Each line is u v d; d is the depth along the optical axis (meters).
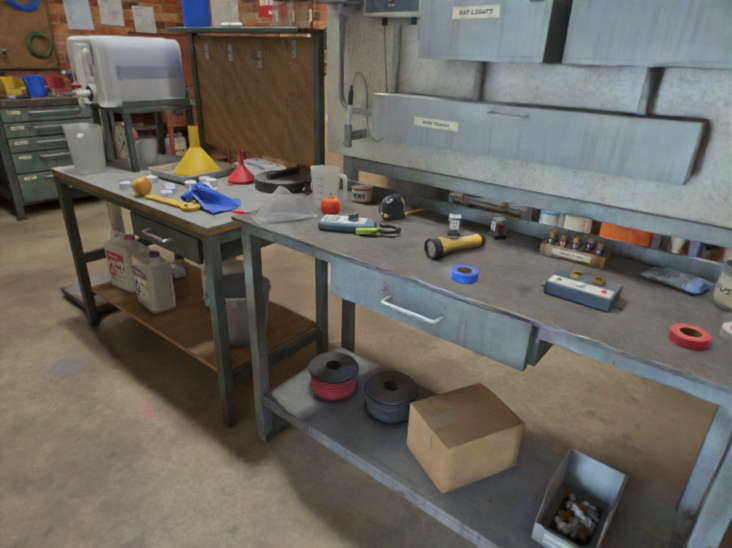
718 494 0.832
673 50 0.924
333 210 1.428
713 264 1.104
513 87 1.273
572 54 1.032
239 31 1.759
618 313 0.954
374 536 1.455
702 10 0.881
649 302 1.001
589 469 1.320
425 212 1.523
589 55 1.013
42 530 1.447
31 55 4.225
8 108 3.633
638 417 1.971
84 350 2.291
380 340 2.439
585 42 1.010
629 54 0.969
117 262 2.317
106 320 2.544
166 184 1.873
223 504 1.542
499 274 1.108
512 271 1.125
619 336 0.876
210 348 1.946
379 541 1.441
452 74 1.366
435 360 2.294
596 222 3.205
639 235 2.604
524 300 0.994
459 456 1.305
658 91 1.080
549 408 2.005
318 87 1.737
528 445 1.515
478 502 1.317
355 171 1.748
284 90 1.857
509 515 1.283
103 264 3.184
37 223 3.862
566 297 0.997
